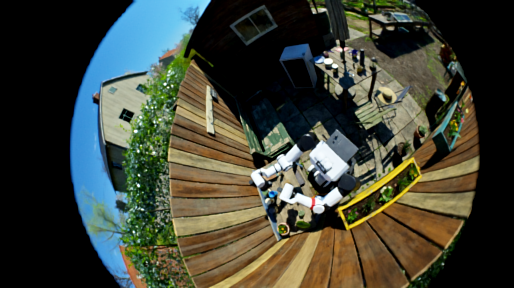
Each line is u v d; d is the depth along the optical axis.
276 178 1.375
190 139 0.881
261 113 2.199
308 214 1.114
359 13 2.138
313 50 2.462
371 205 0.564
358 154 1.685
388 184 0.594
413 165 0.511
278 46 2.174
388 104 1.140
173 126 0.761
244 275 0.488
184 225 0.502
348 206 0.699
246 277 0.459
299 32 1.943
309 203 0.805
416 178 0.477
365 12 1.879
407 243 0.165
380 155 1.506
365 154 1.635
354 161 1.560
